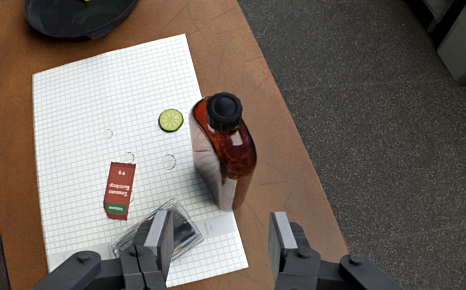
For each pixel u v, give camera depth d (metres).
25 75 0.592
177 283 0.475
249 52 0.612
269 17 1.744
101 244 0.491
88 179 0.525
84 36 0.597
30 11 0.610
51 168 0.530
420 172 1.465
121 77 0.590
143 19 0.636
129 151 0.543
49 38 0.621
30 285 0.463
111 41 0.618
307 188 0.528
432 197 1.425
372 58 1.671
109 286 0.127
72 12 0.640
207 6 0.649
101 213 0.507
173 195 0.520
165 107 0.571
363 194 1.428
